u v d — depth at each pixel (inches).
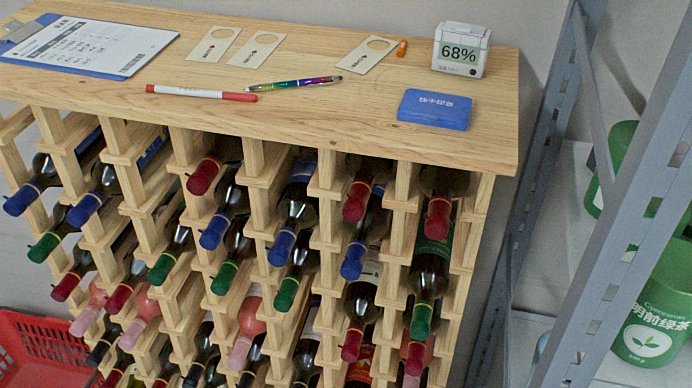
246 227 36.12
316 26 36.64
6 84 30.51
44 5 38.49
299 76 31.64
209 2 38.16
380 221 34.35
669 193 16.34
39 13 37.49
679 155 36.32
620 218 17.29
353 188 30.28
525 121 38.48
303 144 27.87
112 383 50.47
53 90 30.11
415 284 36.63
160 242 41.12
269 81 31.18
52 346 74.11
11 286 68.43
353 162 31.81
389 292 36.88
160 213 46.58
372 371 43.24
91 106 29.46
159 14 37.69
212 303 42.33
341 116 28.60
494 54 33.97
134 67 31.81
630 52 33.96
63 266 44.71
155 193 38.52
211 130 28.64
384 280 38.66
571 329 20.98
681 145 37.04
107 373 53.83
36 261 38.86
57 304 68.72
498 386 58.86
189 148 33.53
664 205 16.64
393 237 33.57
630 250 26.37
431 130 27.75
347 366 48.71
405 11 35.46
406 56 33.64
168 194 51.46
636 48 33.73
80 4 38.72
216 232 33.84
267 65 32.56
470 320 53.13
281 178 39.93
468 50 30.80
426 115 27.75
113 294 41.29
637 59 34.13
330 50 34.10
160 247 40.74
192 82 30.97
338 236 35.61
